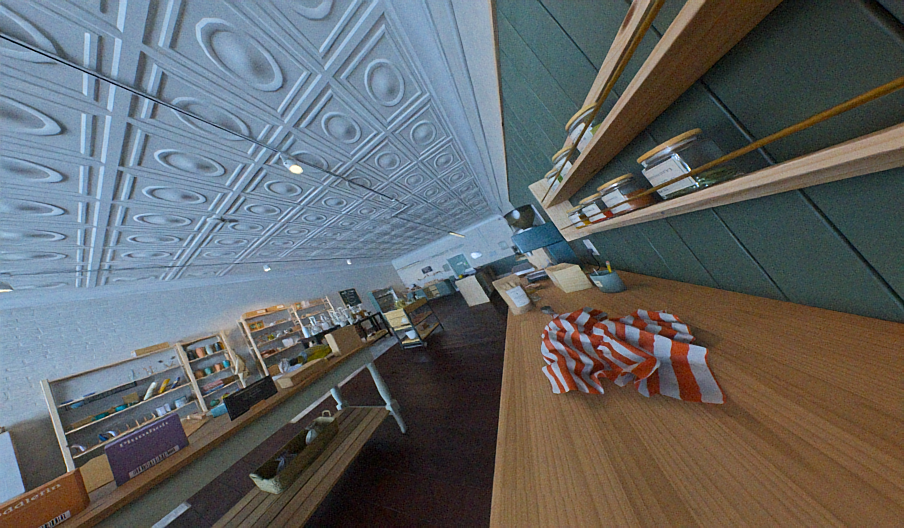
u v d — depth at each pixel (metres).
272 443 1.489
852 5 0.132
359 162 1.966
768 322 0.256
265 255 3.402
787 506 0.117
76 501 0.453
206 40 0.875
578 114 0.345
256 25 0.883
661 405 0.200
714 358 0.231
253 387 0.758
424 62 1.252
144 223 1.784
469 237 7.219
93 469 0.594
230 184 1.684
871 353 0.181
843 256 0.203
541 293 0.779
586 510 0.145
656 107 0.252
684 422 0.178
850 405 0.151
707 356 0.237
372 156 1.947
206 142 1.293
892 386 0.154
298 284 4.870
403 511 0.726
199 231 2.161
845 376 0.170
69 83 0.864
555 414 0.231
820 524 0.108
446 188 3.257
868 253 0.188
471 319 2.966
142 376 2.543
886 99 0.140
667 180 0.253
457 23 0.763
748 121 0.206
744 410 0.171
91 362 2.330
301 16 0.905
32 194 1.241
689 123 0.254
